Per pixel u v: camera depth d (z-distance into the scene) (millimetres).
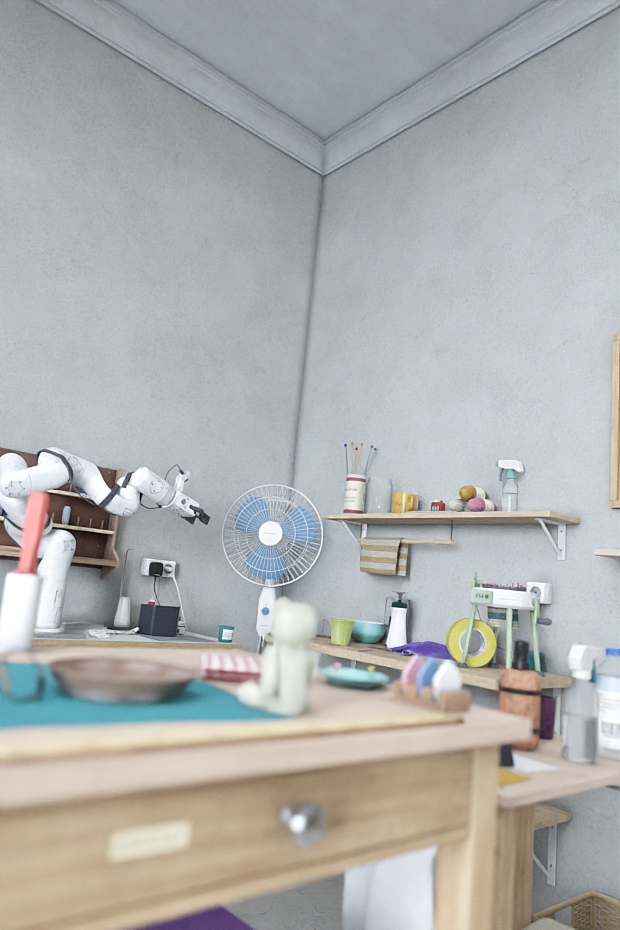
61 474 1978
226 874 529
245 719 617
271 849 558
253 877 548
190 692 727
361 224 3243
